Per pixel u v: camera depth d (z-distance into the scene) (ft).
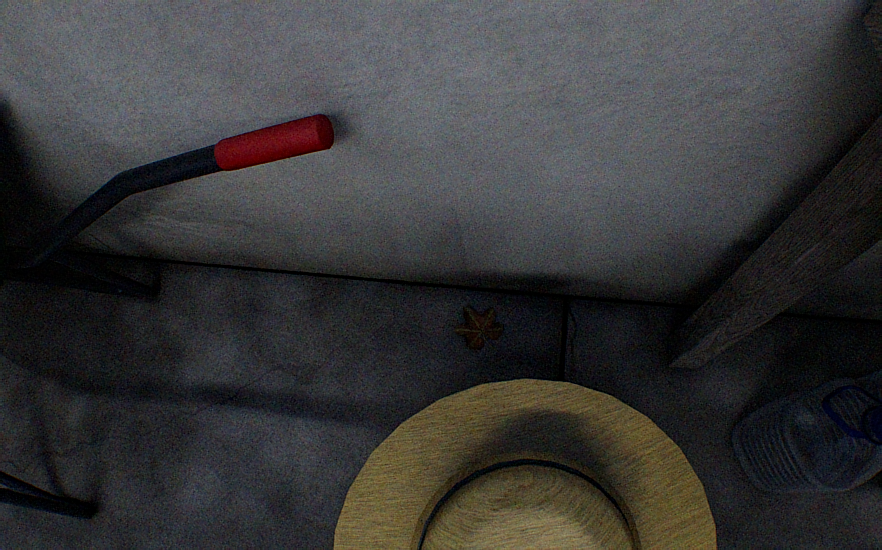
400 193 2.396
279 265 3.503
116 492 3.057
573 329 3.228
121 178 1.934
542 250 2.760
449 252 2.942
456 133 1.924
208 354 3.394
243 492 3.005
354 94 1.781
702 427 2.904
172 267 3.701
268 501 2.973
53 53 1.662
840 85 1.368
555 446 1.540
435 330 3.314
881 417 1.779
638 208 2.232
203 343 3.430
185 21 1.502
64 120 2.085
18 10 1.453
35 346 3.556
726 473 2.782
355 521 1.524
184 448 3.146
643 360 3.104
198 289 3.603
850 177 1.300
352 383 3.226
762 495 2.704
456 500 1.262
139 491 3.051
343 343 3.337
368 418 3.128
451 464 1.550
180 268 3.690
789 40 1.268
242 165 1.784
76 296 3.695
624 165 1.958
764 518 2.651
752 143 1.703
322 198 2.533
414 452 1.588
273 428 3.153
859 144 1.255
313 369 3.285
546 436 1.558
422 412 1.649
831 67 1.315
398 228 2.740
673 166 1.912
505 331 3.267
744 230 2.259
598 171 2.022
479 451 1.557
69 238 2.289
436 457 1.568
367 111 1.863
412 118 1.872
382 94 1.766
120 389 3.349
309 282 3.535
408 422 1.639
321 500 2.953
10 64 1.725
